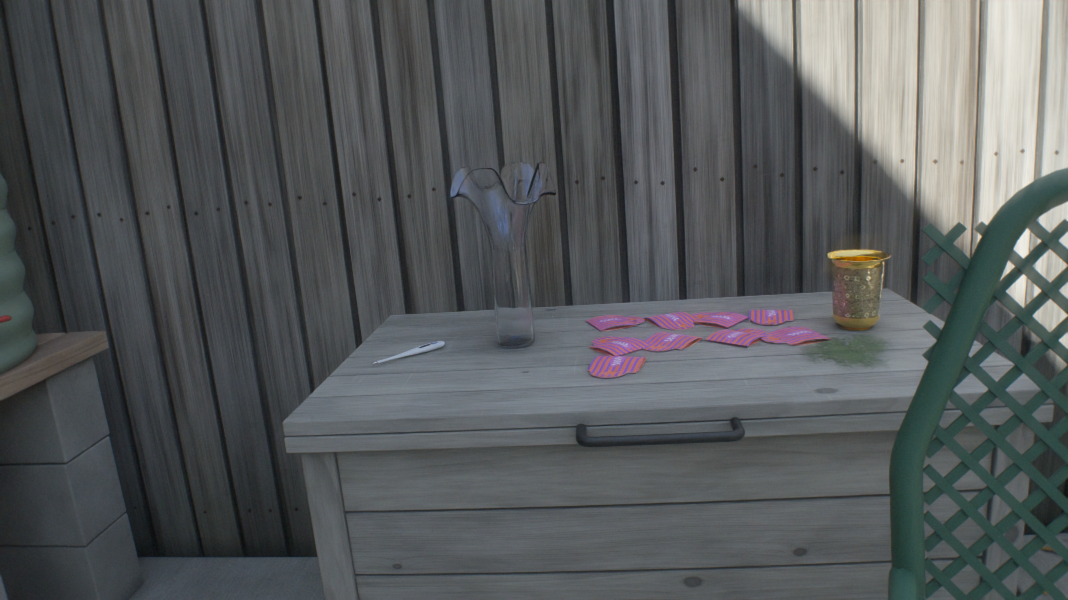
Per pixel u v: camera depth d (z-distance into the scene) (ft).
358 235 4.899
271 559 5.373
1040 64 4.360
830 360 3.240
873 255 3.673
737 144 4.623
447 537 3.157
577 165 4.680
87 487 4.649
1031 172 4.460
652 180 4.661
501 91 4.616
